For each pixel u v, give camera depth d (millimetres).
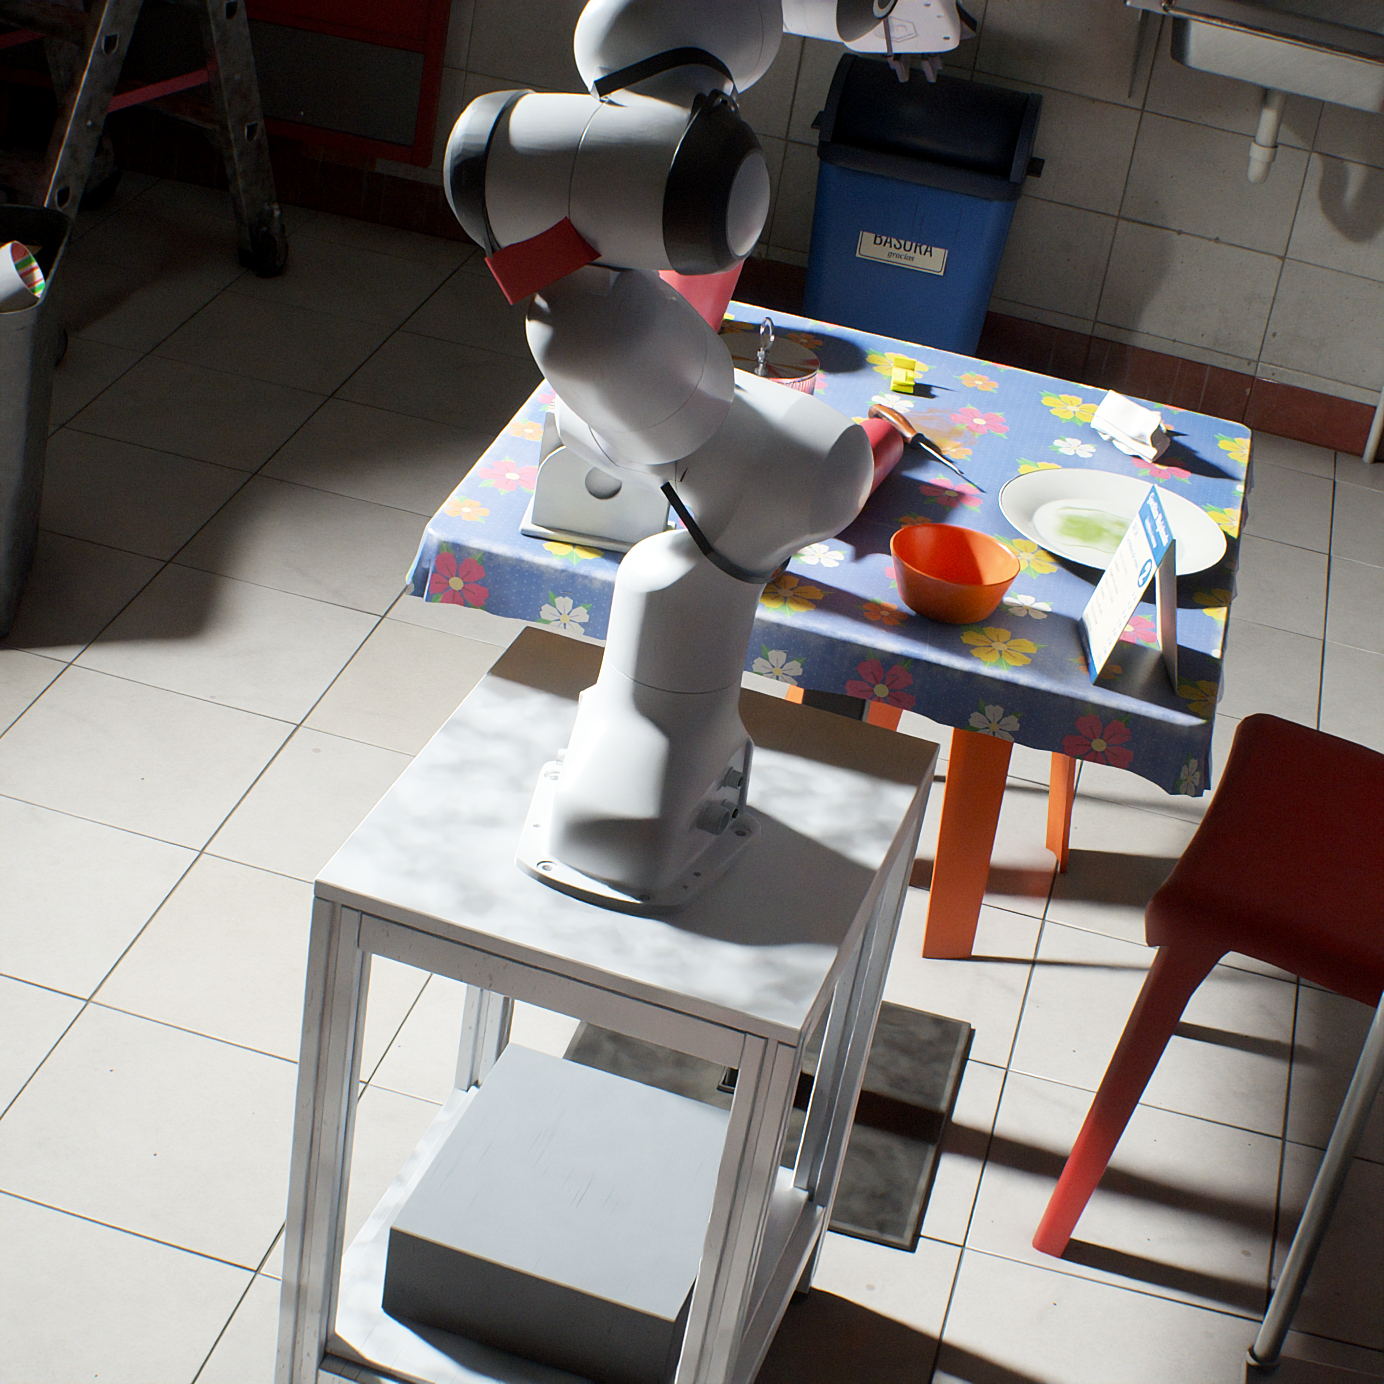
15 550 3443
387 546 3914
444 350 4569
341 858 2063
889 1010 3094
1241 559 4340
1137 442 2716
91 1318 2465
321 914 2047
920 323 4558
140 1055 2819
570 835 2076
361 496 4042
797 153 4802
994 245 4468
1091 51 4592
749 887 2117
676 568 2032
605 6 1728
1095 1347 2652
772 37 1819
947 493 2563
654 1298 2259
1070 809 3371
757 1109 2016
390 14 4777
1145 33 4555
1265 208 4647
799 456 1957
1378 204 4594
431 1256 2287
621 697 2097
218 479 4019
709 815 2096
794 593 2332
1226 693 3925
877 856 2185
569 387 1781
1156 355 4819
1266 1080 3097
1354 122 4539
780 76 4743
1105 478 2608
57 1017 2850
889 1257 2729
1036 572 2444
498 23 4815
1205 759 2263
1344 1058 3158
